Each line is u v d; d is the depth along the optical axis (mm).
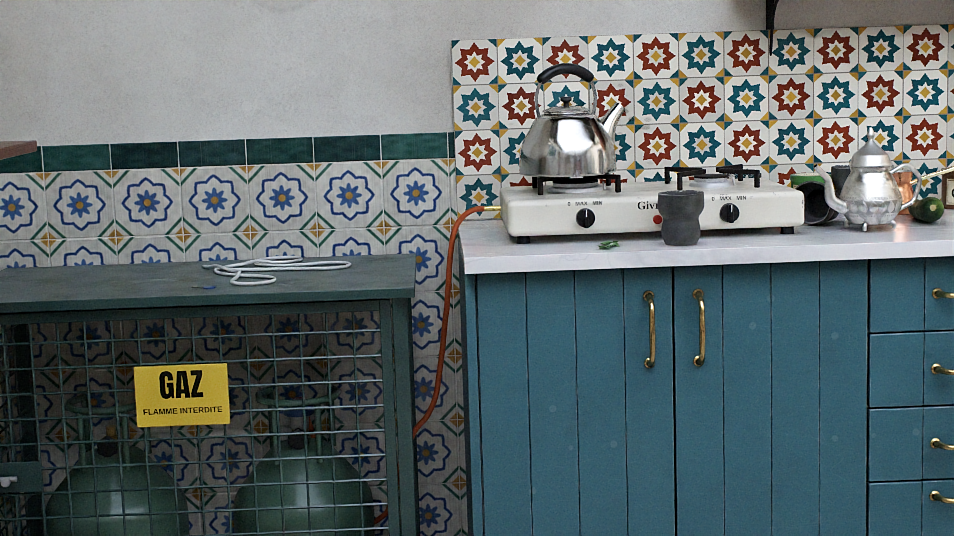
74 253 3264
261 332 3303
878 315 2750
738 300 2737
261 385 2847
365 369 3324
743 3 3236
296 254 3281
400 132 3252
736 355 2752
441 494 3372
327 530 2893
